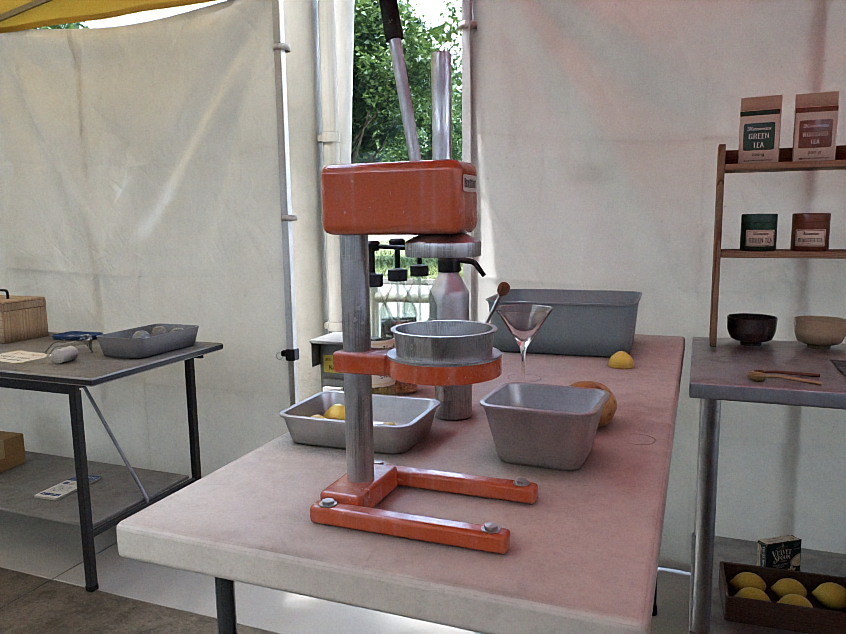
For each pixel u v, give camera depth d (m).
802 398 1.385
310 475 0.959
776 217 1.784
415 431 1.056
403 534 0.763
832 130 1.711
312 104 3.190
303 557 0.730
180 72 2.683
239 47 2.593
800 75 1.954
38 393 3.207
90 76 2.862
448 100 0.753
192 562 0.780
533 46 2.197
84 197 2.942
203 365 2.858
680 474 2.219
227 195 2.696
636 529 0.781
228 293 2.769
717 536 2.010
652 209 2.122
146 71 2.744
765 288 2.060
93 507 2.331
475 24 2.217
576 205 2.228
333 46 3.143
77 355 2.287
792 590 1.634
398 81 0.823
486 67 2.241
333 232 0.797
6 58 3.033
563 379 1.495
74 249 3.031
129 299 2.941
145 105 2.765
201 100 2.684
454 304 1.595
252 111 2.582
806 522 2.097
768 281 2.054
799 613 1.540
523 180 2.268
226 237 2.727
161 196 2.834
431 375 0.740
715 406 1.473
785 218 2.012
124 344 2.281
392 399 1.177
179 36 2.655
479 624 0.660
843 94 1.916
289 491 0.904
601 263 2.215
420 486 0.901
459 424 1.183
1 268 3.209
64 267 3.064
